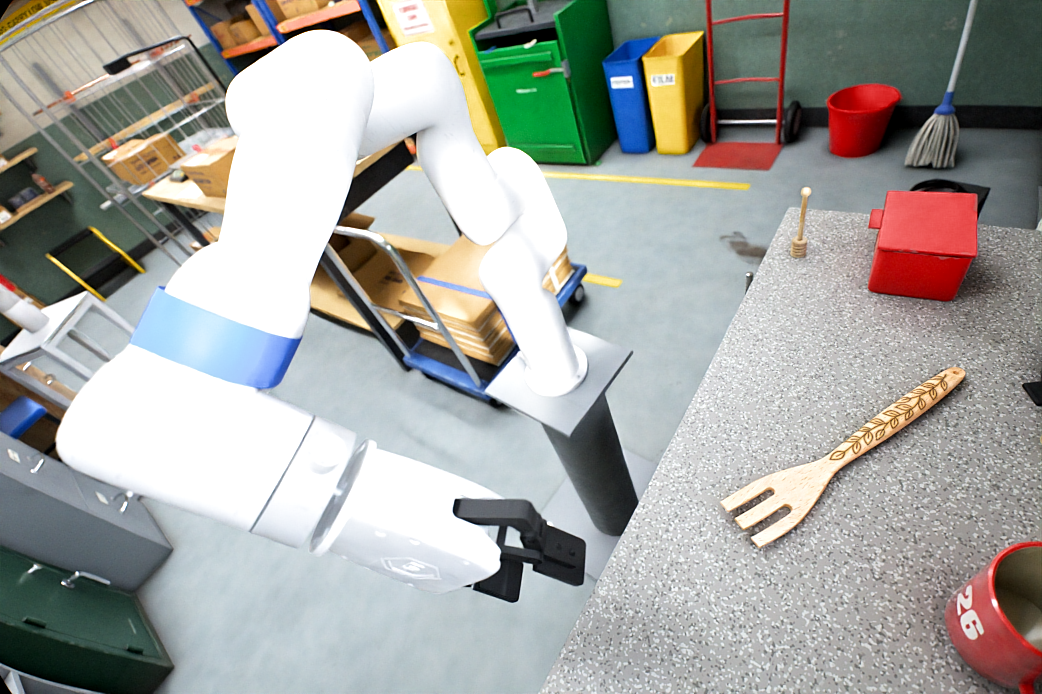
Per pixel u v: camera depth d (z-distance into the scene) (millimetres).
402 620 1389
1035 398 412
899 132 2258
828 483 456
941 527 403
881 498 433
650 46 2509
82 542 1585
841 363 538
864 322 565
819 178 2199
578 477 1107
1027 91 1913
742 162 2464
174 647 1545
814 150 2361
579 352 928
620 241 2321
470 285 1734
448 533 271
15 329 3808
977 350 499
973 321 523
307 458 251
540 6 2710
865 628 374
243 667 1431
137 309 3572
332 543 287
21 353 1986
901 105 2215
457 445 1771
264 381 270
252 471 243
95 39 3737
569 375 879
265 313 263
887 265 552
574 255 2354
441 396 1968
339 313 2233
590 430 961
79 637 1291
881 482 442
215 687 1414
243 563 1694
